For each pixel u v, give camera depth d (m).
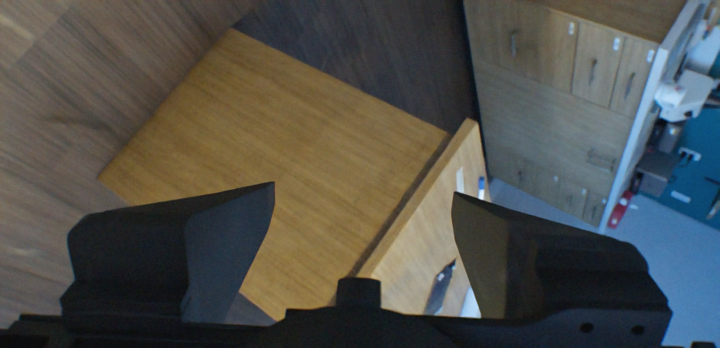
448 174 1.137
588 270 0.137
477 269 0.180
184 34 1.373
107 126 1.315
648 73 1.982
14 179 1.189
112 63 1.252
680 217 3.839
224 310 0.169
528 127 2.872
